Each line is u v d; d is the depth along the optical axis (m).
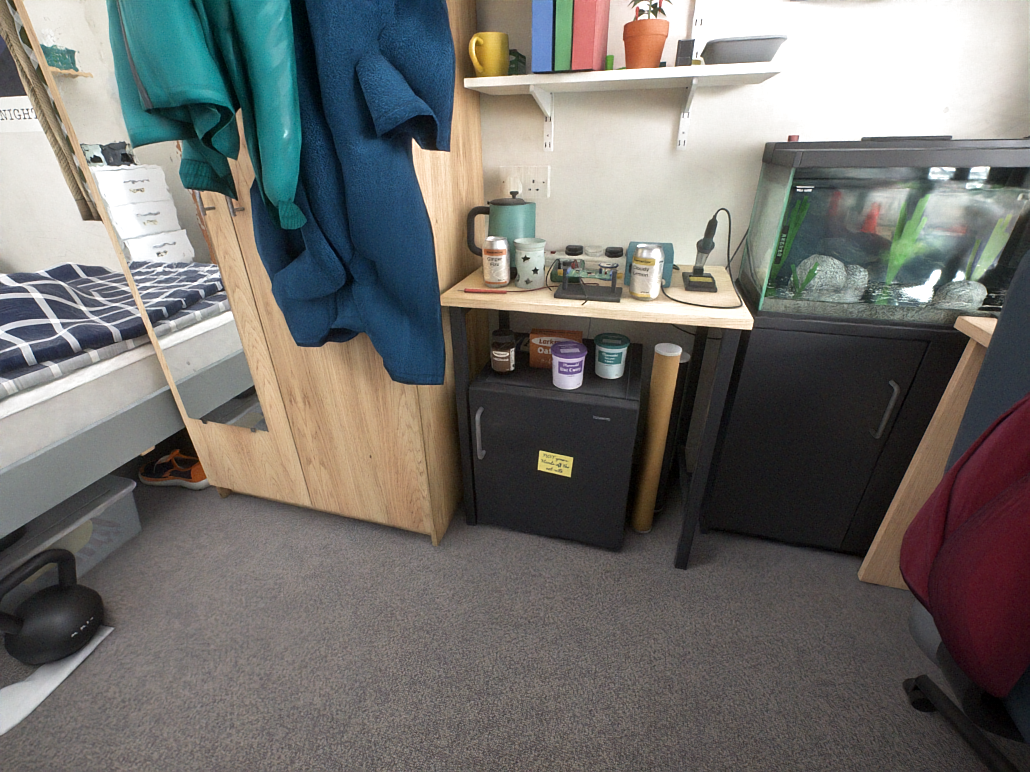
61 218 1.921
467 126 1.200
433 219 1.068
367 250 0.837
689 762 0.858
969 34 0.967
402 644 1.069
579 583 1.211
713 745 0.882
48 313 1.282
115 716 0.941
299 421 1.226
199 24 0.623
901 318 0.960
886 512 1.149
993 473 0.485
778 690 0.969
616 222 1.325
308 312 0.911
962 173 1.046
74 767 0.864
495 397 1.153
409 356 0.904
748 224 1.236
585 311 0.983
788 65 1.069
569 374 1.119
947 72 1.001
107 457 1.224
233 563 1.284
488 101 1.277
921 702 0.917
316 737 0.903
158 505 1.498
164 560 1.297
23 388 1.088
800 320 1.003
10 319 1.212
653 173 1.244
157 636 1.095
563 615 1.129
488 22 1.195
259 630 1.105
